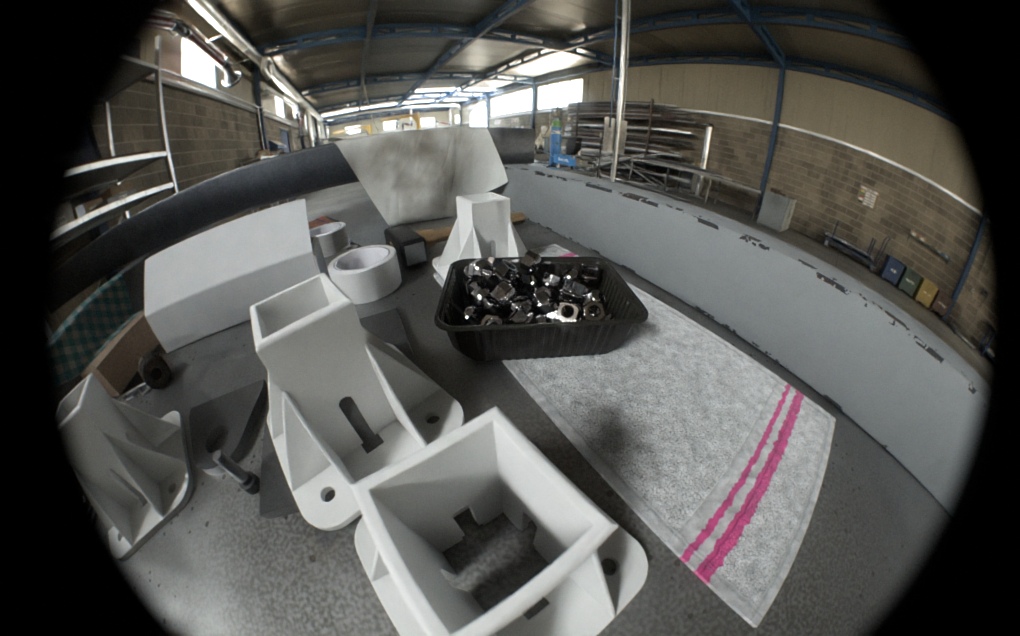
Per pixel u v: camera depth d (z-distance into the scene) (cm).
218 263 25.4
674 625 8.3
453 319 26.0
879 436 13.3
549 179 53.0
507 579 11.4
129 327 17.0
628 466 16.9
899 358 11.7
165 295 20.5
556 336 24.0
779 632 5.6
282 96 513.5
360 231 60.5
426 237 45.8
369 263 39.6
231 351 24.5
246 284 27.8
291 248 30.8
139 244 27.1
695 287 33.1
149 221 27.3
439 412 19.2
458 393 22.8
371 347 14.9
